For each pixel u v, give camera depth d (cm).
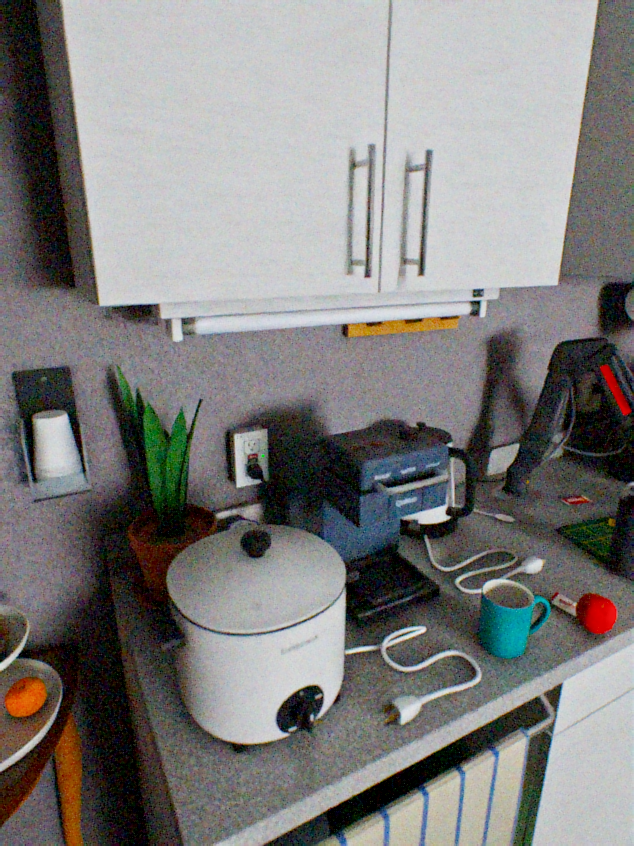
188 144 61.4
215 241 65.9
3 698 92.2
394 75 70.8
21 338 87.1
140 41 56.4
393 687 77.5
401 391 128.1
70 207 74.5
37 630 102.4
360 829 64.6
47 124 80.7
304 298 83.9
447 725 71.4
